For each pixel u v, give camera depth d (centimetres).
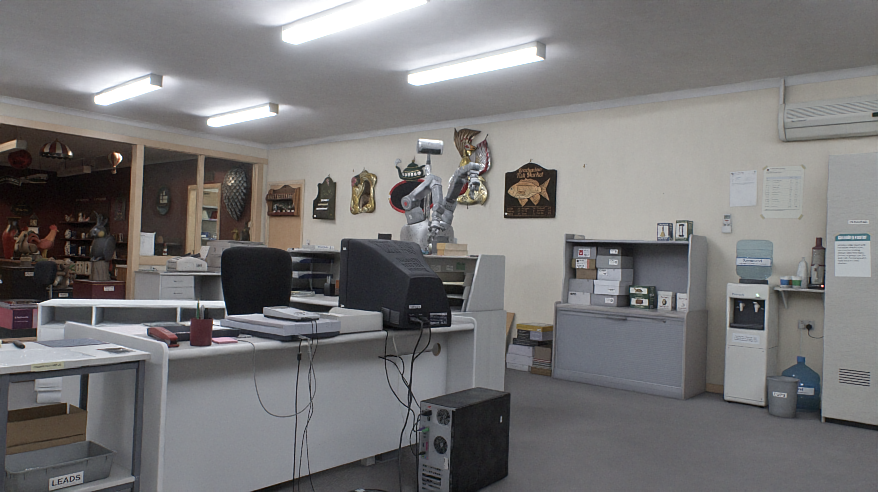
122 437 242.7
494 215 717.7
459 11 418.3
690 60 500.6
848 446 406.2
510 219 704.3
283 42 494.1
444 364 374.1
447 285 430.8
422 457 295.7
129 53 537.9
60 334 441.4
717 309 565.6
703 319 559.5
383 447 337.3
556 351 604.5
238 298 406.1
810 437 424.5
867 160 454.3
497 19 429.8
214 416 262.8
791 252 530.7
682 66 516.5
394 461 342.7
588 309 583.6
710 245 571.2
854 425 457.7
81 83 645.5
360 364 323.7
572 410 475.2
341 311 329.8
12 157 983.3
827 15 402.5
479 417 301.0
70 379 273.6
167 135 863.4
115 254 1248.9
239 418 271.6
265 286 421.3
